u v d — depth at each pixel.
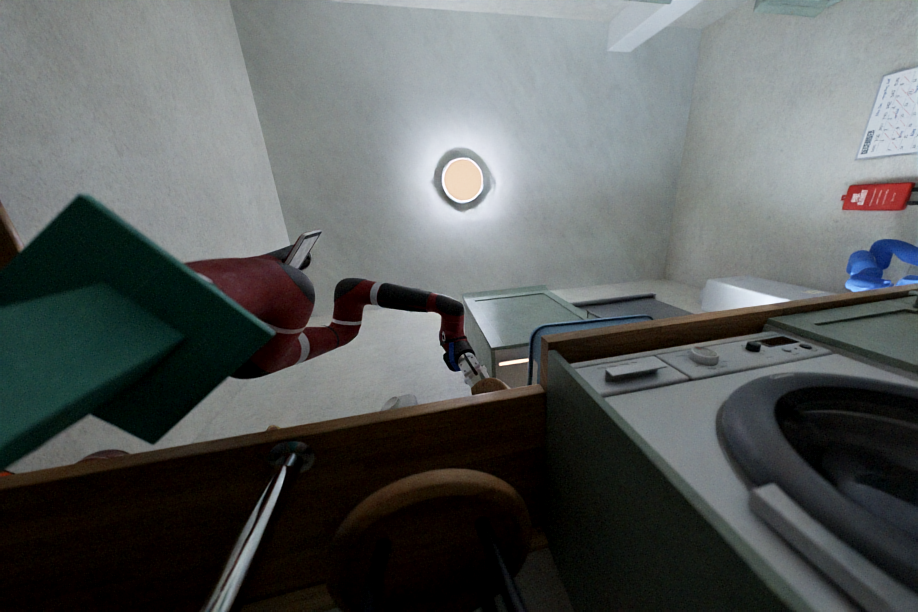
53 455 0.800
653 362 0.594
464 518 0.474
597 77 2.555
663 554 0.376
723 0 2.242
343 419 0.643
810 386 0.483
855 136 1.799
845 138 1.841
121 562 0.605
